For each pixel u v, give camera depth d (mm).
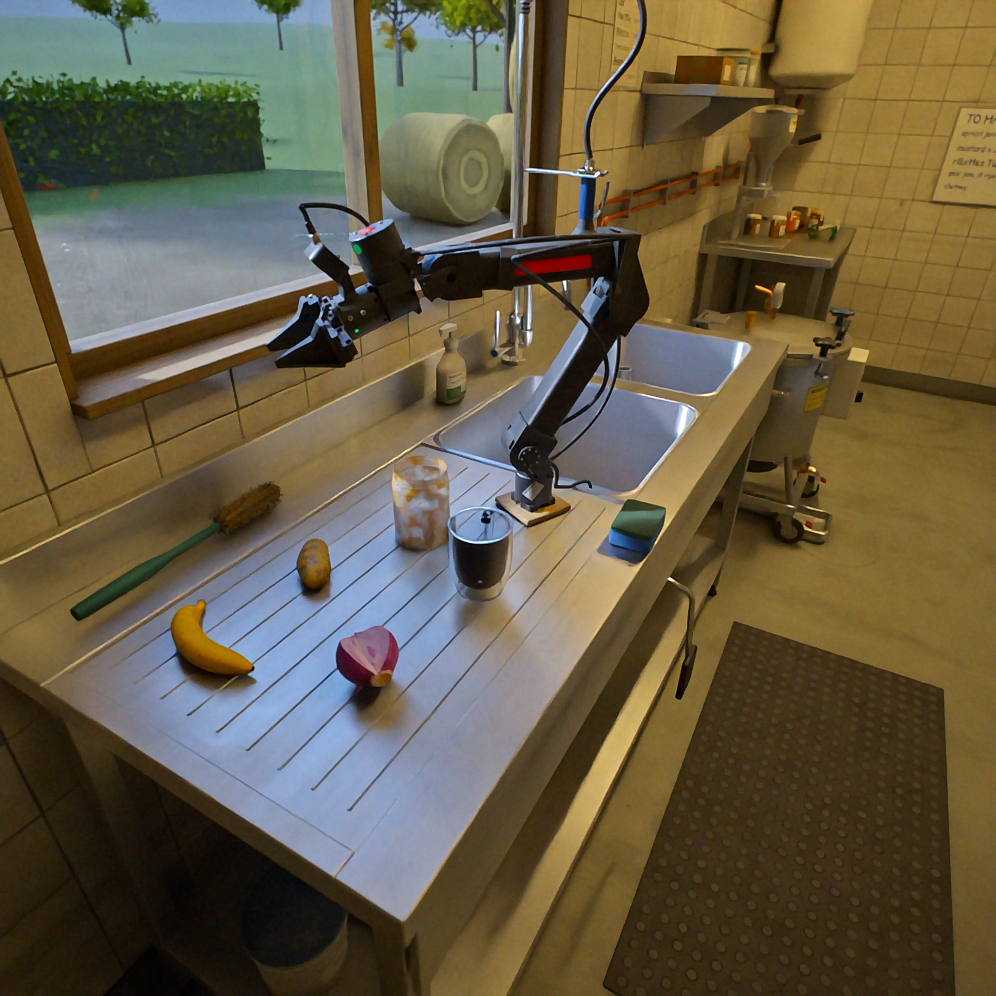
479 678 797
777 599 2320
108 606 882
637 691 1681
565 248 877
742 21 2896
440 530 1055
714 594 2323
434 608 903
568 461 1713
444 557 1002
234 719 737
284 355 850
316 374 1222
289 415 1191
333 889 595
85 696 753
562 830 1359
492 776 677
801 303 4135
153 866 1088
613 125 2041
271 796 658
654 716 1870
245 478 1112
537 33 1659
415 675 799
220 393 1049
